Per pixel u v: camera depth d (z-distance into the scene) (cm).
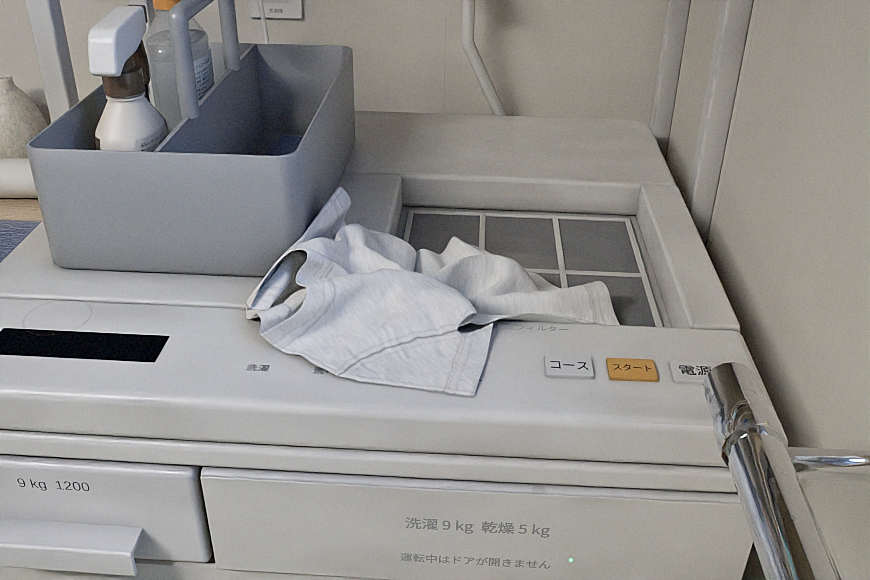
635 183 89.6
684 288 70.9
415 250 83.7
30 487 62.1
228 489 60.8
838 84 59.1
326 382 59.1
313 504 61.0
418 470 59.2
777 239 70.2
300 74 94.2
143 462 61.3
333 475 60.4
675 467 58.2
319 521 61.9
